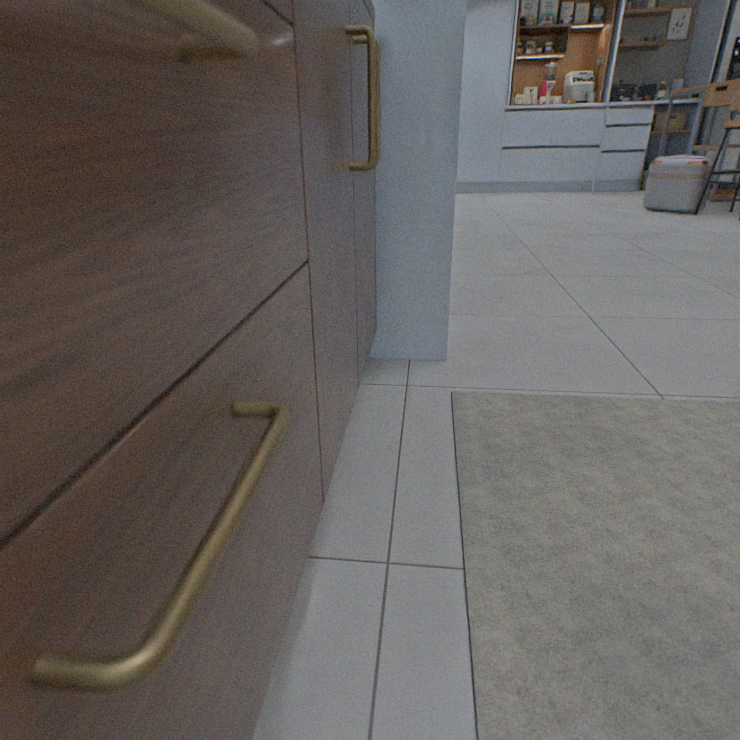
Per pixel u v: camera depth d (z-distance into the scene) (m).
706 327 1.657
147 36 0.220
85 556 0.190
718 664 0.596
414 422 1.124
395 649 0.623
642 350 1.487
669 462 0.963
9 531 0.155
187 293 0.262
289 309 0.456
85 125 0.182
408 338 1.426
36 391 0.163
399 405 1.199
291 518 0.488
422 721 0.546
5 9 0.148
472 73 5.628
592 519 0.821
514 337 1.602
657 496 0.872
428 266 1.339
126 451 0.213
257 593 0.393
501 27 5.434
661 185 4.150
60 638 0.178
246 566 0.366
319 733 0.537
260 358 0.381
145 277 0.223
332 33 0.607
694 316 1.760
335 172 0.653
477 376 1.340
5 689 0.156
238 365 0.336
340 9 0.652
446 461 0.985
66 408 0.177
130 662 0.166
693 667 0.593
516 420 1.114
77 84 0.178
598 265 2.495
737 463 0.957
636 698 0.561
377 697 0.570
